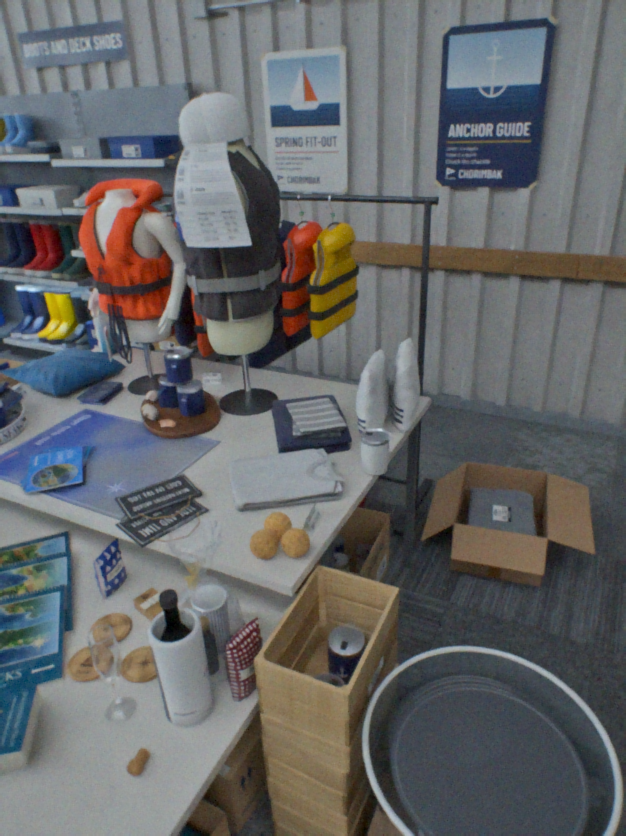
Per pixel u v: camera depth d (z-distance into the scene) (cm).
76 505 162.7
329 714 116.6
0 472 178.8
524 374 340.9
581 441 325.5
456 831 102.0
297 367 410.1
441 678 130.4
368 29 301.1
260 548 136.6
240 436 192.9
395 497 286.7
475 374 353.0
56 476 172.5
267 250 181.7
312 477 165.0
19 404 211.3
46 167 423.3
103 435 196.6
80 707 131.5
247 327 187.5
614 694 188.7
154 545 148.5
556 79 275.3
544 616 218.0
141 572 169.1
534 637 209.7
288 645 132.0
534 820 103.0
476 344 343.7
